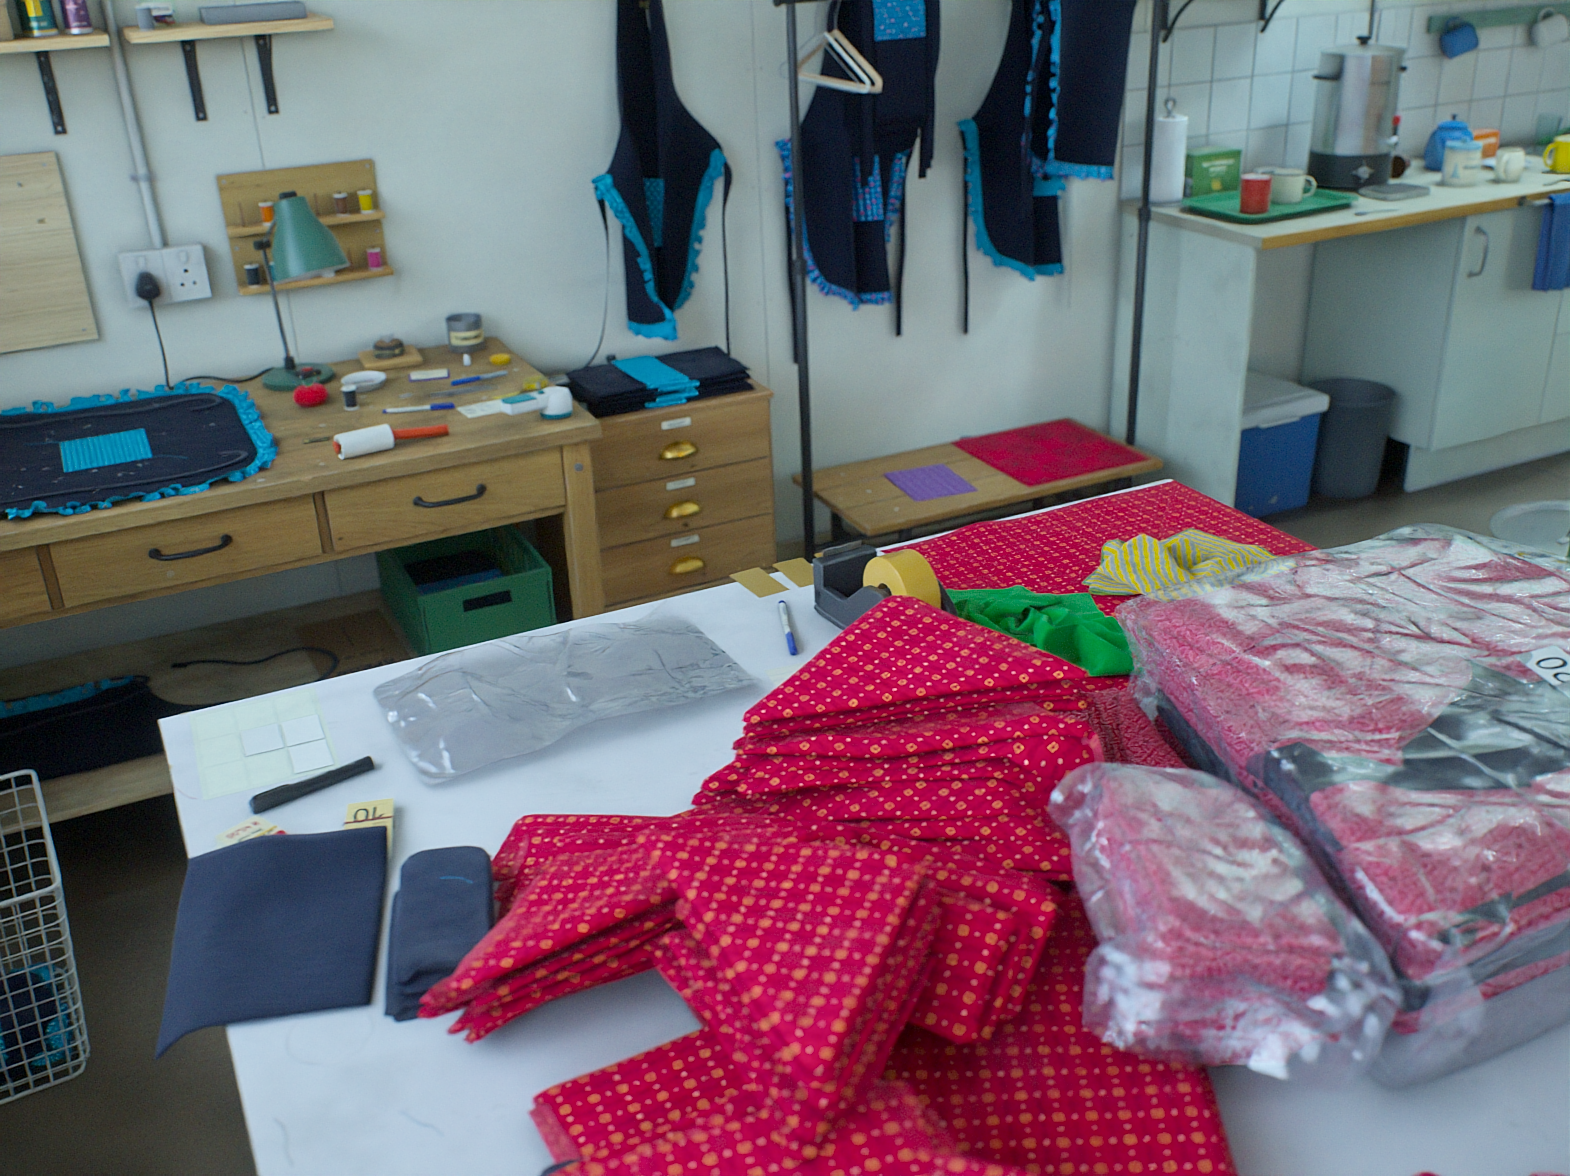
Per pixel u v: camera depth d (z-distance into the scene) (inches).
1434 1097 46.69
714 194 150.51
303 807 64.02
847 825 54.76
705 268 153.02
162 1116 96.77
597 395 135.53
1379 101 167.00
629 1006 51.89
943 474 161.35
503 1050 50.17
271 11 121.36
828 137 151.38
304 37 128.89
